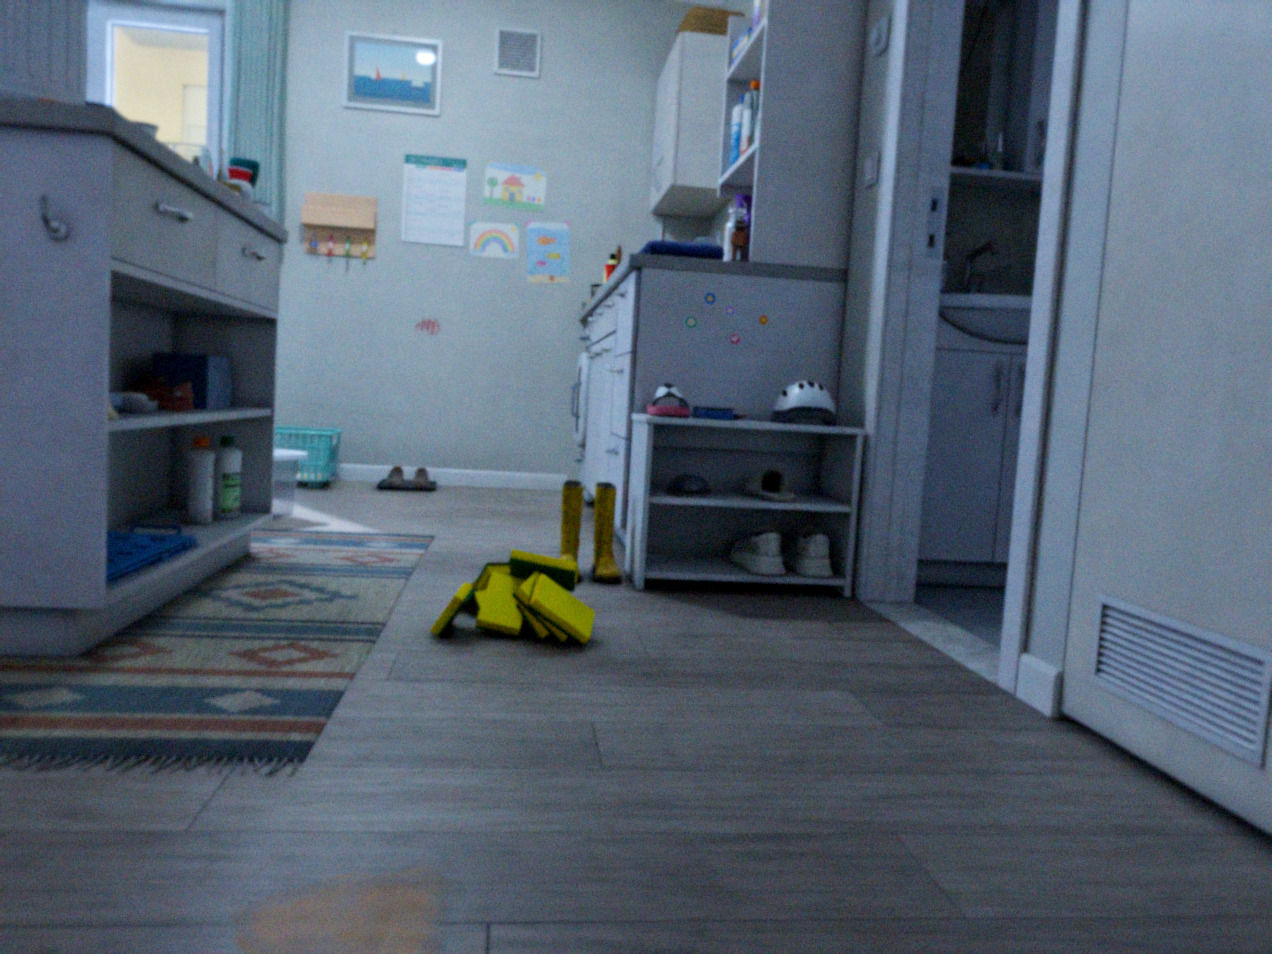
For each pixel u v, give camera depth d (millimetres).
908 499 2613
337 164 4843
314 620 2040
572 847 1100
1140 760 1501
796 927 959
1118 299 1579
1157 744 1432
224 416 2329
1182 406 1415
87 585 1648
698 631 2168
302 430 4844
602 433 3624
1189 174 1424
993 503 2877
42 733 1331
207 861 1019
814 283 2888
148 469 2581
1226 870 1141
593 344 4601
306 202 4829
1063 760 1480
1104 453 1596
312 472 4852
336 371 4930
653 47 4979
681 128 4301
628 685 1730
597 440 3827
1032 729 1620
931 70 2506
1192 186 1416
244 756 1294
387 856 1053
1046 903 1037
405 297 4939
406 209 4895
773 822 1198
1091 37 1692
